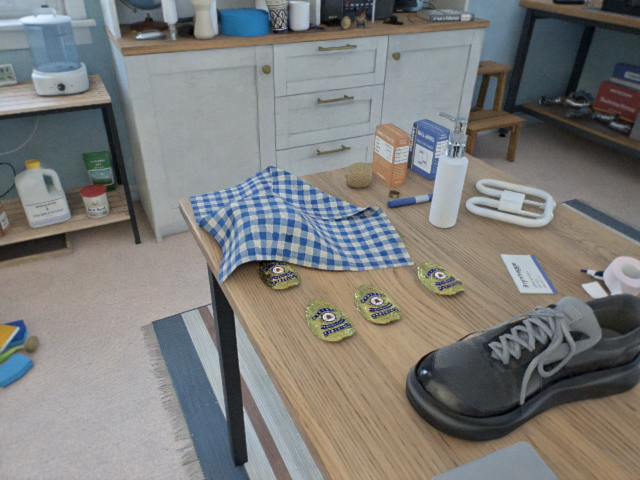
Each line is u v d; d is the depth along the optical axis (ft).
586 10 8.169
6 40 6.056
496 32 9.533
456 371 1.554
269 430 4.369
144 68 5.604
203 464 4.084
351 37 6.534
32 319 5.515
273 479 3.986
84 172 7.313
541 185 8.680
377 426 1.589
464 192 2.995
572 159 9.688
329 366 1.799
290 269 2.263
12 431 4.319
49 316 5.563
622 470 1.480
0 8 6.149
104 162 6.945
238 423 3.769
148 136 6.009
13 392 4.670
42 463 4.074
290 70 6.449
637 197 8.377
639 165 9.517
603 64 10.440
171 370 4.922
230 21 5.925
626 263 2.197
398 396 1.692
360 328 1.971
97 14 6.393
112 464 4.081
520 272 2.303
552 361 1.562
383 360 1.829
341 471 1.456
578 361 1.605
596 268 2.357
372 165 3.170
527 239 2.561
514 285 2.230
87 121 6.981
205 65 5.897
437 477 1.206
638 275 2.184
